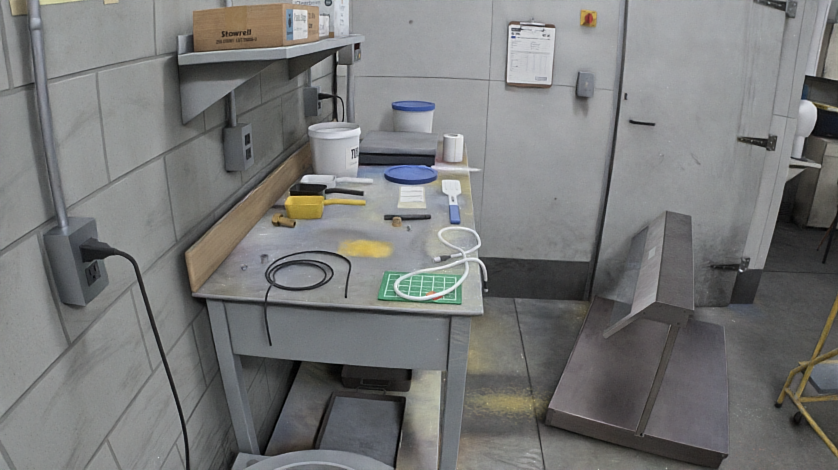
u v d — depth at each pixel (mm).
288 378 1990
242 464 1110
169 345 1046
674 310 1553
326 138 1770
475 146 2585
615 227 2638
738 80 2249
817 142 3786
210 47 967
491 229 2759
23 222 590
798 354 2297
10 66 529
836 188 3805
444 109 2521
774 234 3915
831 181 3786
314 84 2166
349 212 1584
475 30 2351
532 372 2291
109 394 809
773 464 1637
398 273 1212
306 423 1697
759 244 2653
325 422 1651
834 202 3861
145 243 941
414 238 1410
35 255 619
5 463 536
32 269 613
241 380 1259
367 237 1411
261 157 1588
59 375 670
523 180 2635
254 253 1305
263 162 1610
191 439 1136
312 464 997
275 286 1141
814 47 2233
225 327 1166
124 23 780
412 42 2399
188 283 1136
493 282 2883
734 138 2375
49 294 653
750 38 2150
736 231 2581
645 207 2579
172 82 991
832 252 3578
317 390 1862
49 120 598
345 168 1839
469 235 1436
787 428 1808
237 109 1362
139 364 919
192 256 1081
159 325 1003
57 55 619
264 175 1628
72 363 706
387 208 1621
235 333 1179
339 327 1146
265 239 1387
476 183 2663
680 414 1838
